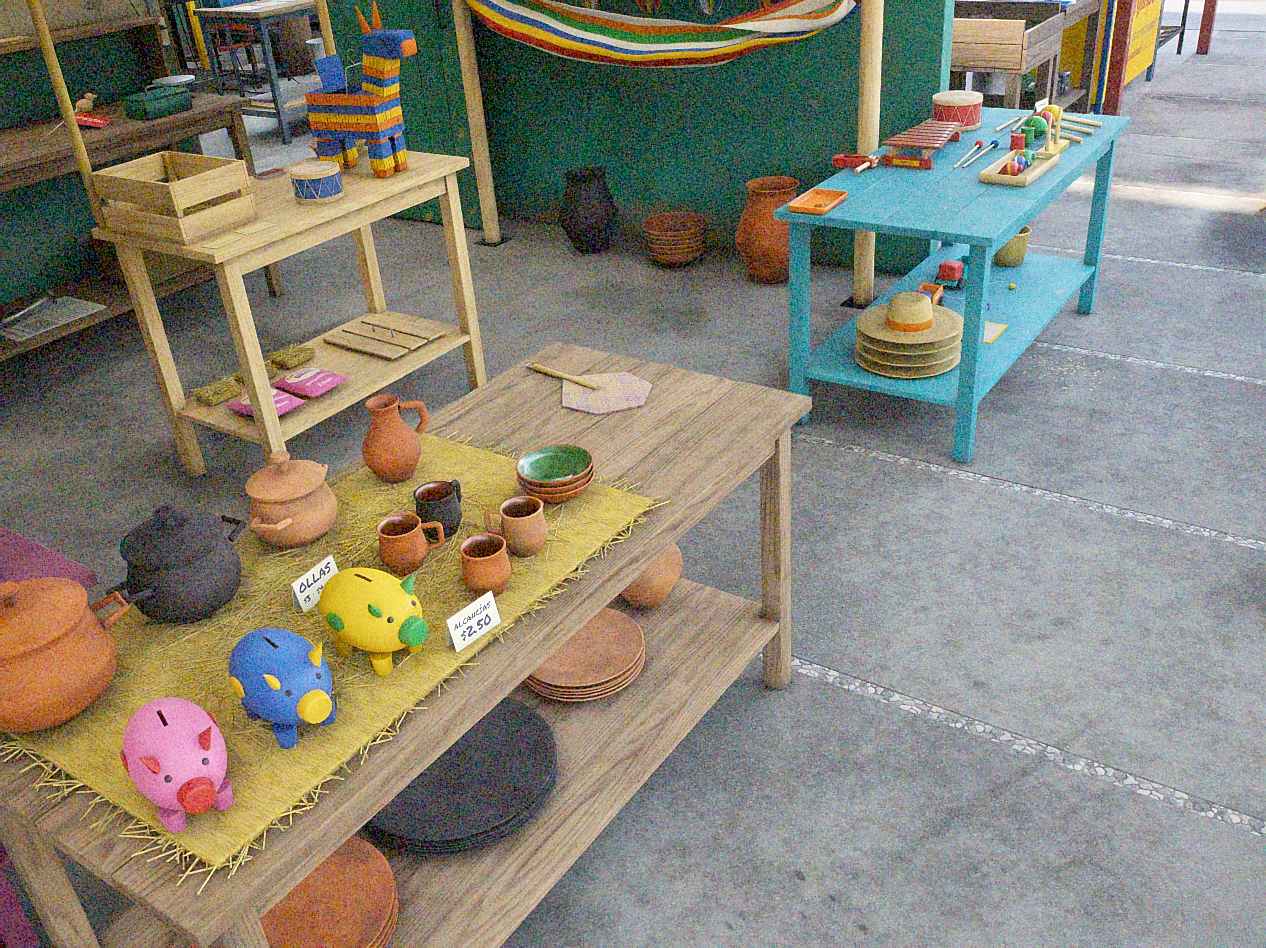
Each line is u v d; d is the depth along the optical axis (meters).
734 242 5.384
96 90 4.963
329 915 1.905
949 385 3.568
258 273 5.591
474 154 5.526
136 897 1.360
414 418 4.082
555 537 1.944
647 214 5.597
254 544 1.992
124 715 1.619
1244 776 2.363
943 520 3.272
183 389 4.444
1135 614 2.844
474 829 2.043
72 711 1.567
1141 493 3.323
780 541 2.478
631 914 2.171
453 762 2.199
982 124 4.189
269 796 1.461
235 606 1.831
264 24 7.576
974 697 2.625
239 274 3.203
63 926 1.857
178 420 3.697
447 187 3.801
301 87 8.394
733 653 2.508
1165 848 2.218
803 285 3.582
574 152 5.678
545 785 2.144
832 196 3.543
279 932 1.883
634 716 2.355
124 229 3.305
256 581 1.889
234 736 1.564
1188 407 3.753
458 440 2.287
